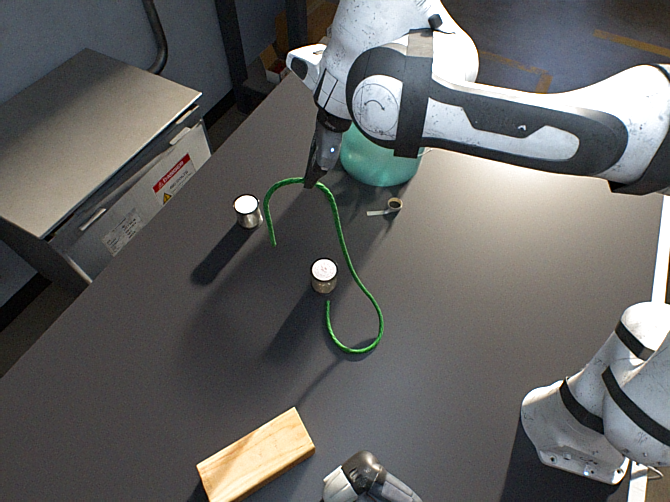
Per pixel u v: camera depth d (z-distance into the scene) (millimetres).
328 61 515
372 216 1230
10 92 1440
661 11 3286
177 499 841
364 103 412
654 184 382
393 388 967
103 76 1488
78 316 1045
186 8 1967
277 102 1491
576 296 1104
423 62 386
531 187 1303
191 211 1226
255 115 1452
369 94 404
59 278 1618
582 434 790
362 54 415
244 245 1167
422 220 1226
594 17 3219
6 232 1387
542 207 1262
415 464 884
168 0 1860
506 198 1277
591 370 743
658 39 3077
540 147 375
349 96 425
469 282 1120
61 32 1509
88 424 912
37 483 851
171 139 1443
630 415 591
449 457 893
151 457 881
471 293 1102
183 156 1534
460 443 908
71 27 1533
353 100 421
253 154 1353
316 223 1212
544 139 370
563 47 2997
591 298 1102
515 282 1123
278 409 937
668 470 1557
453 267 1143
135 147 1306
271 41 2682
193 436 904
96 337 1017
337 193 1274
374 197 1269
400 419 931
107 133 1336
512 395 964
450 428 924
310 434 911
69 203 1184
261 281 1108
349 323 1050
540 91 2726
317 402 947
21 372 969
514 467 885
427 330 1045
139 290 1086
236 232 1190
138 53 1833
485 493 858
